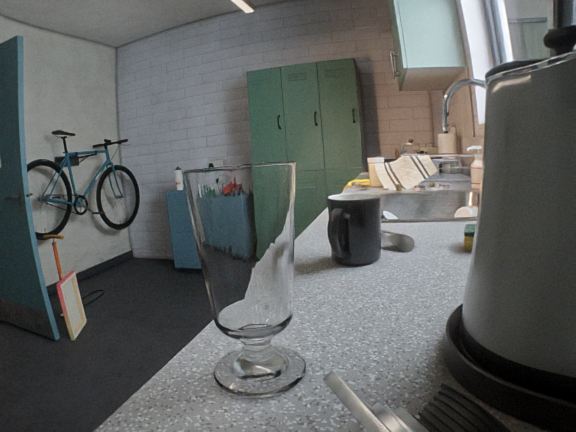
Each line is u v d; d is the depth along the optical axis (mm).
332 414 203
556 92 147
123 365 1756
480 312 208
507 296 184
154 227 3926
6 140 1819
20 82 1729
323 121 2733
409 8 1484
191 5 2934
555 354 156
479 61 1350
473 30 1328
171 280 3214
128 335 2125
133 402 219
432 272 439
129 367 1739
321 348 290
